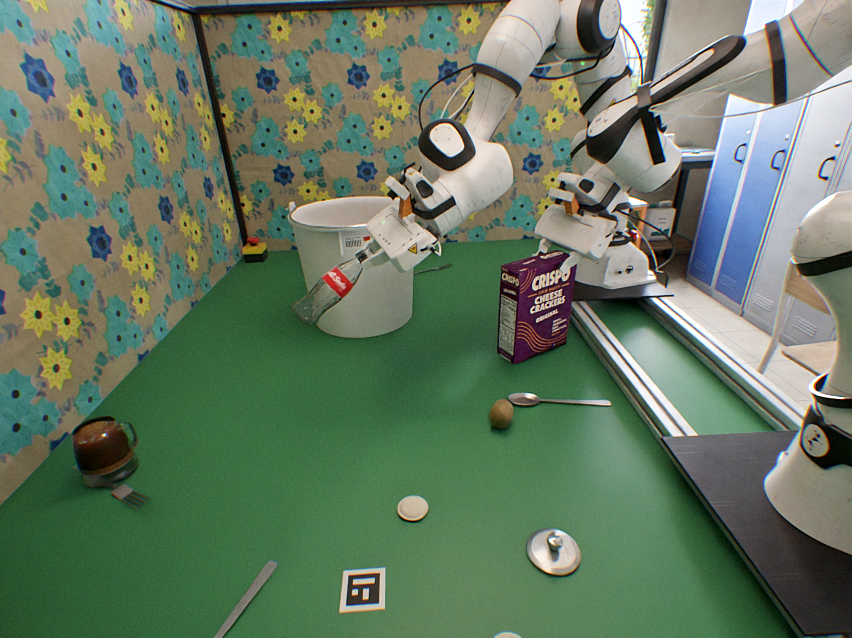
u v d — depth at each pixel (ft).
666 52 10.493
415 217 5.780
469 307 4.181
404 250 2.442
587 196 2.986
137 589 1.894
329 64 4.987
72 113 2.954
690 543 1.982
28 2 2.647
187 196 4.424
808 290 4.736
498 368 3.263
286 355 3.542
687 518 2.095
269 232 5.813
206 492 2.345
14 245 2.476
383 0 4.686
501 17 2.783
